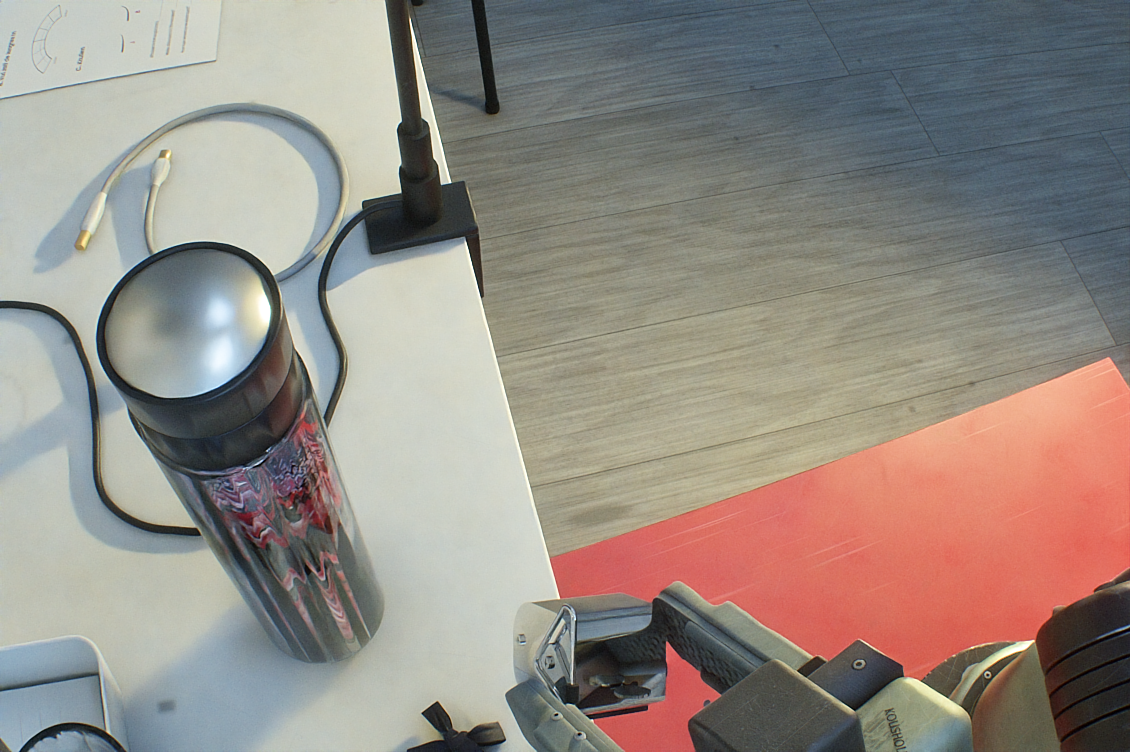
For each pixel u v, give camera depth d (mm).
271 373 379
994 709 593
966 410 1516
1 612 592
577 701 370
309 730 564
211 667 580
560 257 1643
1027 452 830
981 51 1887
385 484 638
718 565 786
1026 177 1736
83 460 643
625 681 387
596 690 382
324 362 679
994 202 1707
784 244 1658
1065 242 1669
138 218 737
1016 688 583
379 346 685
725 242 1659
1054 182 1732
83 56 820
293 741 561
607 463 1475
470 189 1708
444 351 683
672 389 1532
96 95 799
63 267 716
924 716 300
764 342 1571
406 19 591
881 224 1680
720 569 784
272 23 835
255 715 568
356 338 688
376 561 614
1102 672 492
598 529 1428
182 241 727
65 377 673
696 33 1889
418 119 654
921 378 1542
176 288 385
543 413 1513
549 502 1447
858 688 318
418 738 564
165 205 743
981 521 801
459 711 571
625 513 1439
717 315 1593
